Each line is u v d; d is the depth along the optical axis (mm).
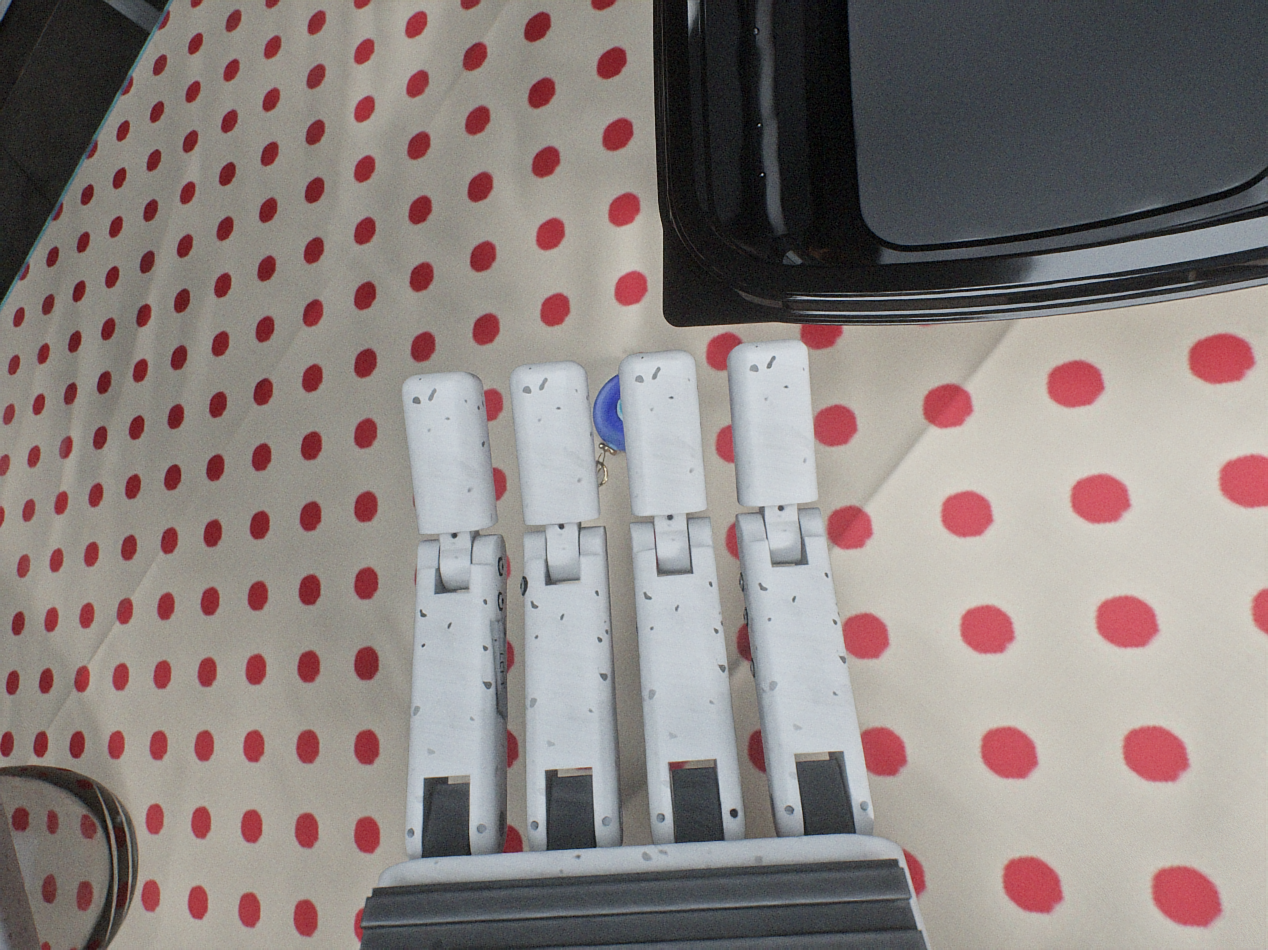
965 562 168
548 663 116
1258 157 153
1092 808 151
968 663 165
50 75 2134
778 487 121
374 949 90
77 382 344
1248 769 141
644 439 121
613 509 210
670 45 166
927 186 182
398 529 244
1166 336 158
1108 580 156
